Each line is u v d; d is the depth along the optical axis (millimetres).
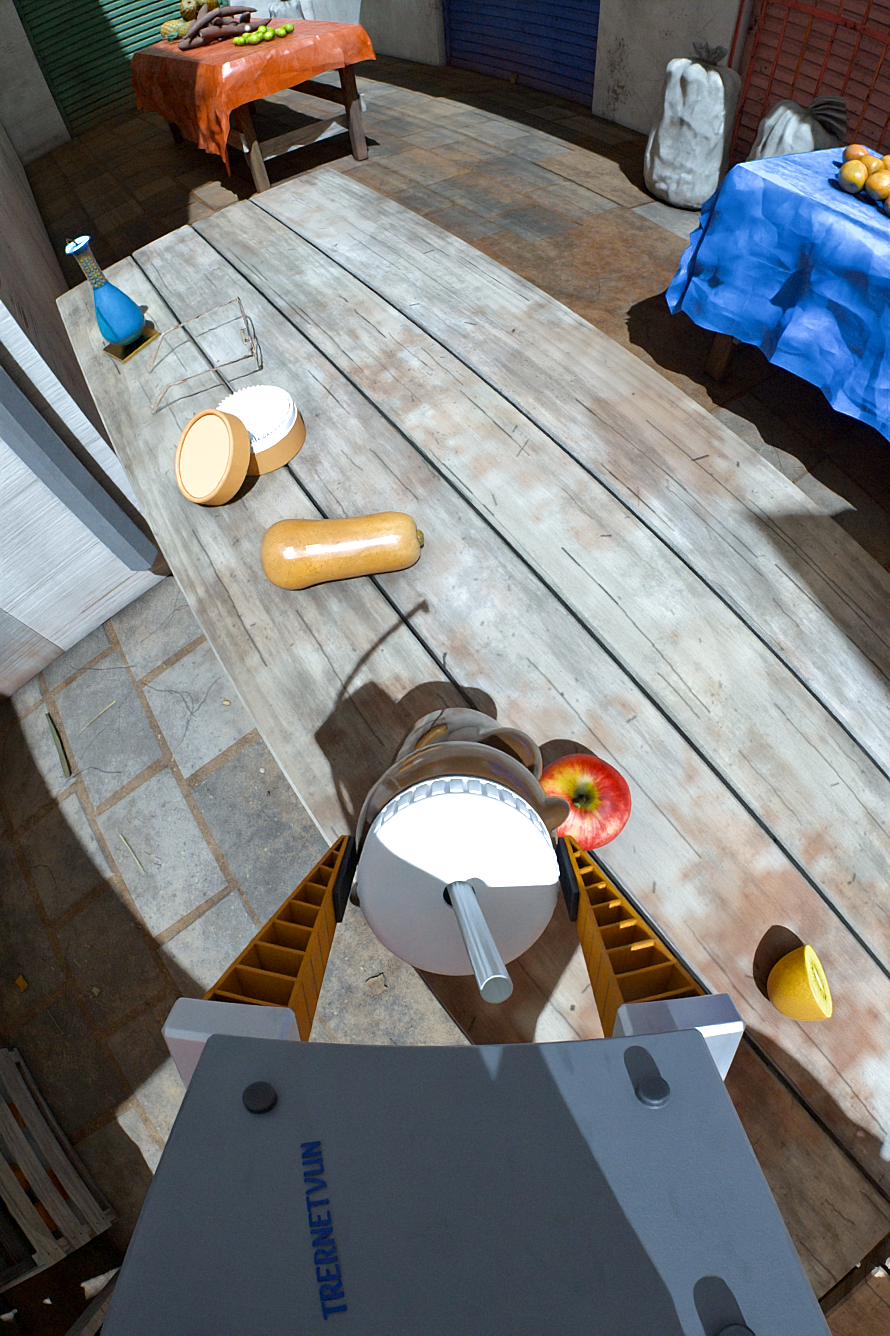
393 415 550
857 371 1167
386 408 555
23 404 769
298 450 531
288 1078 86
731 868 386
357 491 512
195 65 1678
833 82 1703
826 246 1016
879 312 1039
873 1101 316
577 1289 54
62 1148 838
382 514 448
